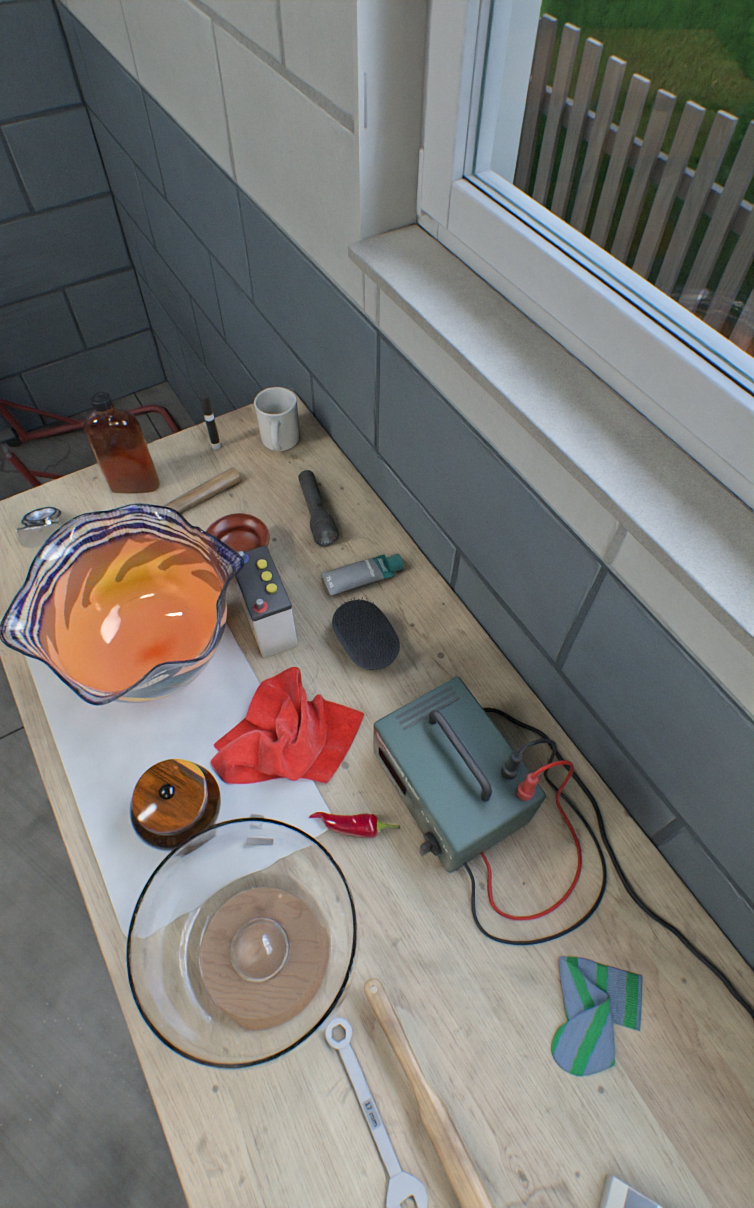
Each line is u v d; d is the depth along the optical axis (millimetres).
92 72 1806
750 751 714
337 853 958
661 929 906
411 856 957
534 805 884
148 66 1409
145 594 1147
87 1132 1501
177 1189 1449
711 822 829
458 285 894
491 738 927
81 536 1052
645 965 883
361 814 965
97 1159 1476
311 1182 764
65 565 1049
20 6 1803
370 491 1324
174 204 1673
